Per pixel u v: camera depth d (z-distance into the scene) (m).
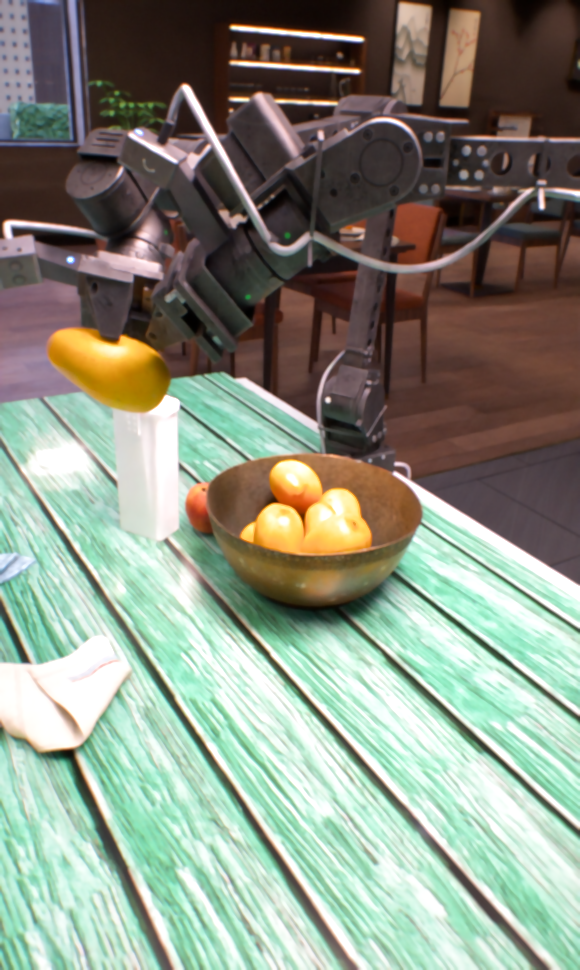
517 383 4.277
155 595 1.009
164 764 0.756
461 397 4.033
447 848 0.684
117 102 7.138
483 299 6.110
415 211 3.991
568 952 0.604
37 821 0.691
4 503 1.213
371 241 1.170
